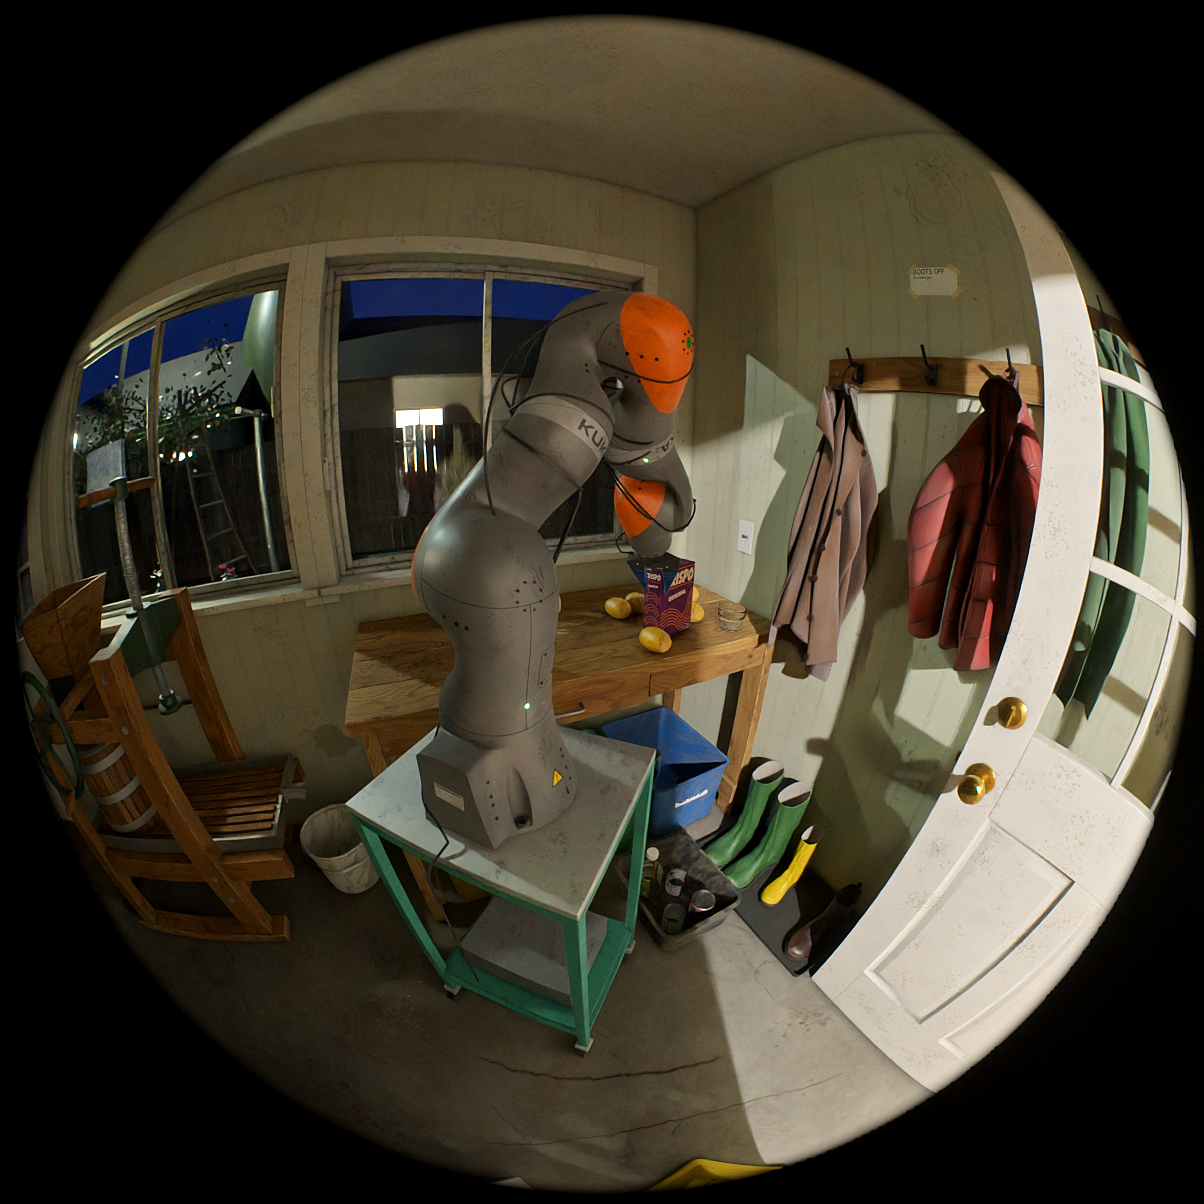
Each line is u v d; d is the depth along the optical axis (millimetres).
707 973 1006
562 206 1125
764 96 528
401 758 716
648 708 2041
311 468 1100
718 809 1680
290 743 1327
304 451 1073
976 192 406
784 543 1332
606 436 557
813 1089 554
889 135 501
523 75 497
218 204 555
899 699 1008
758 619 1401
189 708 1099
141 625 710
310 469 1099
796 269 1024
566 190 1103
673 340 530
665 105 656
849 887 1092
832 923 1043
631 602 1409
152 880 844
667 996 941
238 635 1141
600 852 555
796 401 1175
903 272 733
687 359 566
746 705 1477
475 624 470
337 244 874
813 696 1297
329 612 1274
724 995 927
